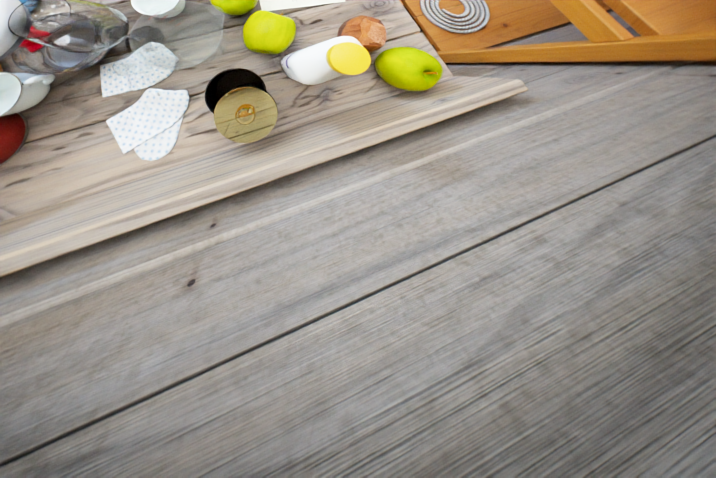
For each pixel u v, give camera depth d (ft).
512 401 0.294
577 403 0.280
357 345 0.388
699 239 0.404
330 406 0.330
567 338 0.333
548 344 0.332
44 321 0.601
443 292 0.429
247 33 1.265
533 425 0.274
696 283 0.353
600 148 0.674
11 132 1.148
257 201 0.874
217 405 0.362
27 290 0.733
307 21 1.557
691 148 0.591
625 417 0.264
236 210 0.853
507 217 0.540
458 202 0.620
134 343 0.487
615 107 0.851
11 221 1.036
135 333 0.507
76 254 0.851
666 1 1.181
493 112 1.066
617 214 0.482
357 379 0.349
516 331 0.354
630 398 0.274
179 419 0.358
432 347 0.361
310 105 1.339
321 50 0.930
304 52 0.973
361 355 0.374
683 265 0.377
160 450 0.332
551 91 1.118
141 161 1.192
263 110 1.076
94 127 1.246
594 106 0.894
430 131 1.049
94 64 1.380
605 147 0.672
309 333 0.422
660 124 0.704
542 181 0.614
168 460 0.321
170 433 0.346
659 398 0.269
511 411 0.287
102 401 0.405
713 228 0.414
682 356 0.293
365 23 1.287
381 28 1.303
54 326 0.578
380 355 0.368
